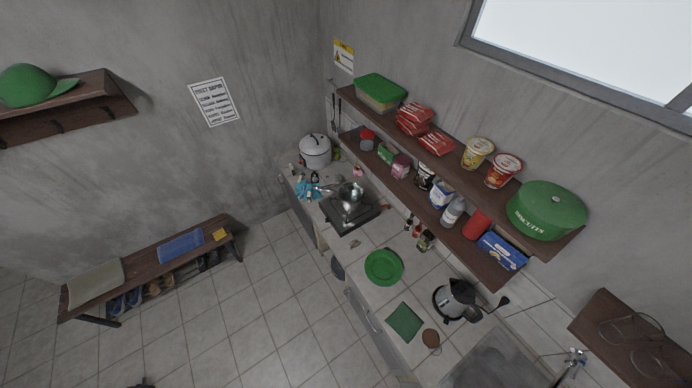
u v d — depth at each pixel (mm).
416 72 1069
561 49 672
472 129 953
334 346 1869
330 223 1615
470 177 888
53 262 1634
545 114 722
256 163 2027
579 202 704
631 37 560
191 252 1904
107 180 1482
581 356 949
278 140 1995
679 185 557
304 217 2108
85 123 1230
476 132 944
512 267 956
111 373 1769
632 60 573
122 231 1763
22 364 1807
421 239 1417
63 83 997
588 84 640
